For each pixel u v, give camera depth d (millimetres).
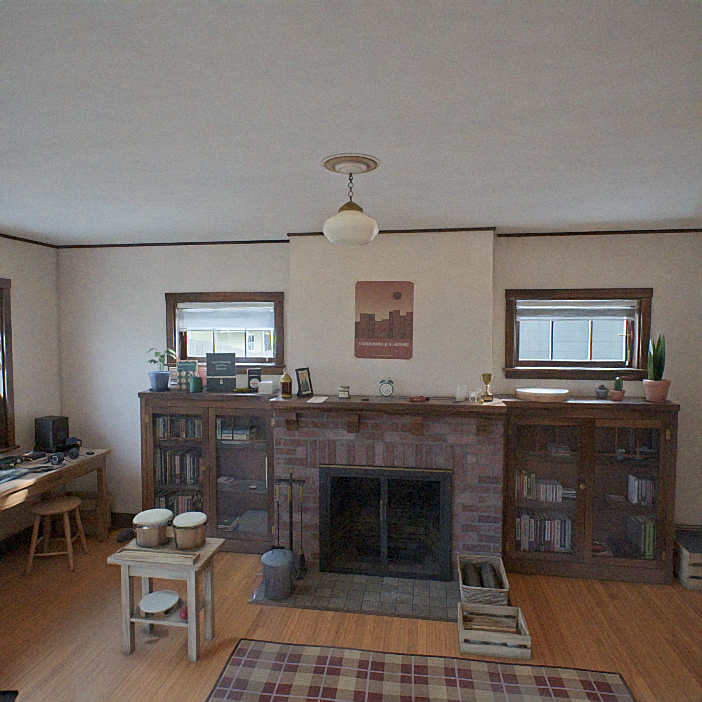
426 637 2761
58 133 1771
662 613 2994
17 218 3168
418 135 1786
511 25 1133
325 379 3673
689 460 3569
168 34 1169
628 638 2754
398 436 3380
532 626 2863
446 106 1550
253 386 3896
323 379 3675
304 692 2337
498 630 2759
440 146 1894
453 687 2371
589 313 3650
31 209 2923
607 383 3628
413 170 2186
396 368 3588
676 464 3584
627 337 3601
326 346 3659
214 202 2754
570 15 1096
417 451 3361
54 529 4220
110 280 4191
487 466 3299
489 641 2632
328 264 3626
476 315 3484
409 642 2717
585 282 3617
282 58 1274
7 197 2651
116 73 1350
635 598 3159
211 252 4042
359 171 2087
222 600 3131
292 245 3660
